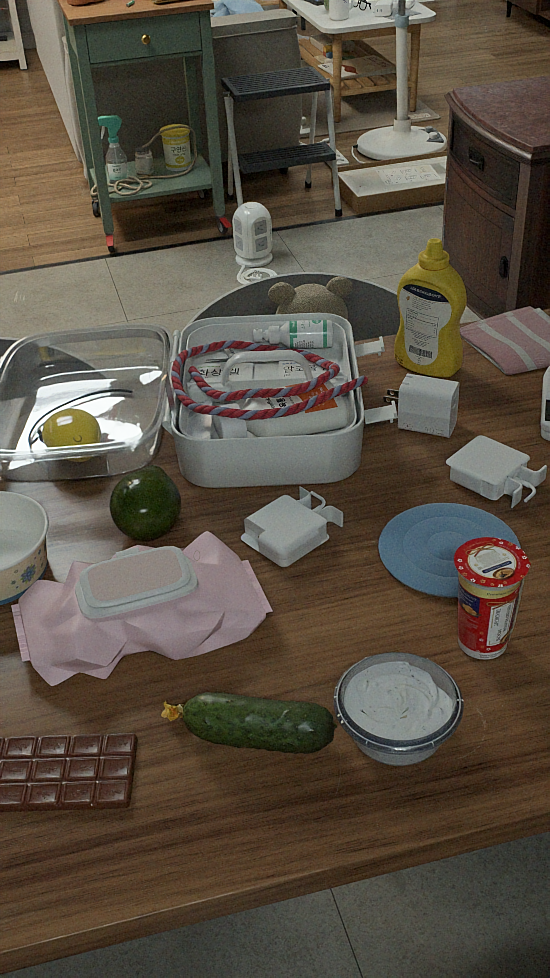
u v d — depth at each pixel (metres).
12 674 1.055
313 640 1.074
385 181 3.802
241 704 0.946
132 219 3.762
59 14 3.575
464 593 0.998
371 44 5.392
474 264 2.340
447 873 1.669
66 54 3.576
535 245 2.163
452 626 1.081
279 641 1.075
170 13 3.154
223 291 3.289
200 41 3.237
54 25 3.665
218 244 3.564
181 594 1.055
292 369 1.409
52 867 0.880
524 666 1.034
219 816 0.912
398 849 0.880
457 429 1.359
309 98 4.731
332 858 0.875
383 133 4.197
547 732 0.969
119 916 0.842
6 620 1.116
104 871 0.875
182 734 0.985
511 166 2.108
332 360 1.425
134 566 1.066
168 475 1.308
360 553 1.176
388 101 4.651
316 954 1.573
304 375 1.362
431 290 1.383
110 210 3.474
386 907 1.628
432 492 1.258
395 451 1.327
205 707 0.953
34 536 1.210
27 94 4.976
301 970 1.555
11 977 1.565
